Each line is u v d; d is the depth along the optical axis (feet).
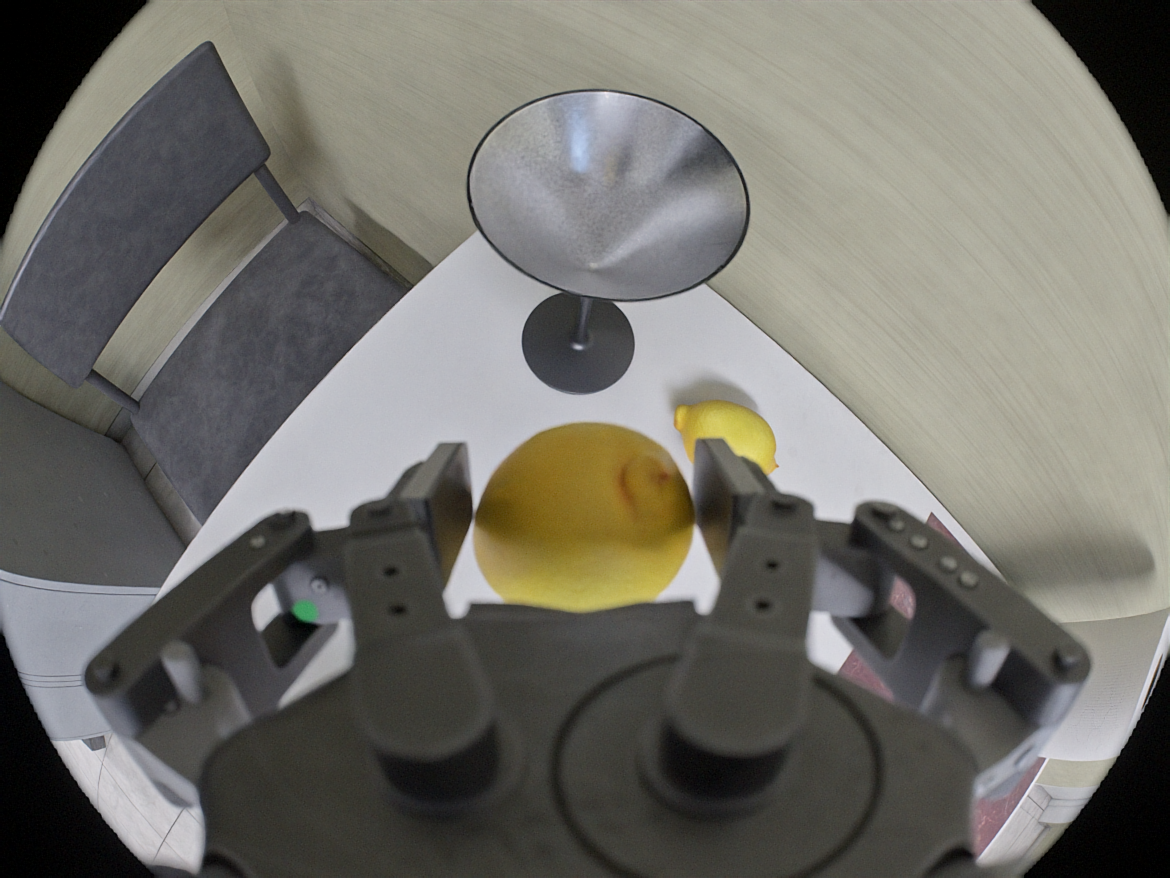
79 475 2.246
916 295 0.887
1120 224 0.392
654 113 0.717
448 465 0.379
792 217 0.979
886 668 0.247
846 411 1.235
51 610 1.386
